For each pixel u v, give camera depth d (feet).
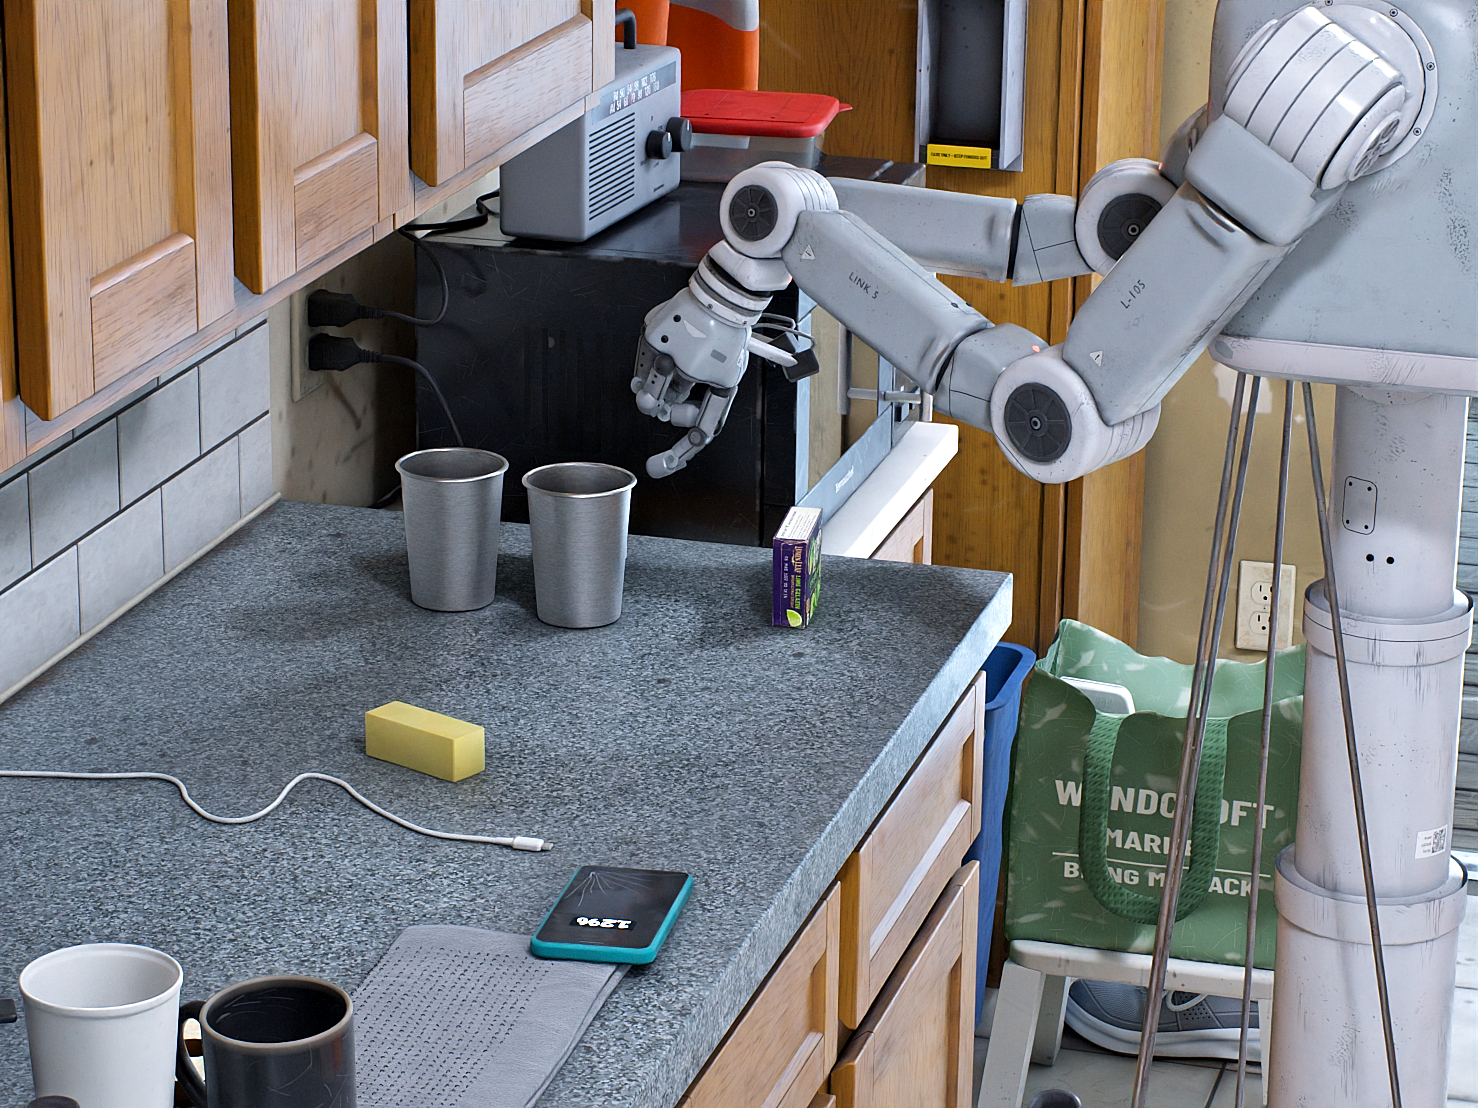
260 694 9.699
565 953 8.121
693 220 11.711
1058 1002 14.724
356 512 11.102
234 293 8.239
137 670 9.850
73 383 7.366
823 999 9.229
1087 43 14.419
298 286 8.575
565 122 10.223
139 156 7.612
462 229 11.563
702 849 8.800
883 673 9.907
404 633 10.141
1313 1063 10.159
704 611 10.338
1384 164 8.886
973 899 10.781
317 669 9.875
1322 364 9.158
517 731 9.483
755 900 8.533
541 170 11.328
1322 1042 10.128
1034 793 13.898
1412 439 9.688
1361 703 9.872
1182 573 16.399
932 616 10.326
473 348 11.468
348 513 11.092
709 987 8.103
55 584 9.865
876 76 14.592
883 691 9.783
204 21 7.785
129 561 10.283
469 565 10.260
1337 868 10.021
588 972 8.075
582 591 10.148
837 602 10.422
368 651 10.007
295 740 9.405
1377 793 9.926
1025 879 13.983
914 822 10.089
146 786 9.111
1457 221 8.951
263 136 8.126
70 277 7.311
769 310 11.190
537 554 10.173
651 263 11.248
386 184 8.828
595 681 9.821
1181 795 9.788
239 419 10.899
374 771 9.221
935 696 9.882
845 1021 9.567
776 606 10.207
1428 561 9.795
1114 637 16.006
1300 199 8.686
